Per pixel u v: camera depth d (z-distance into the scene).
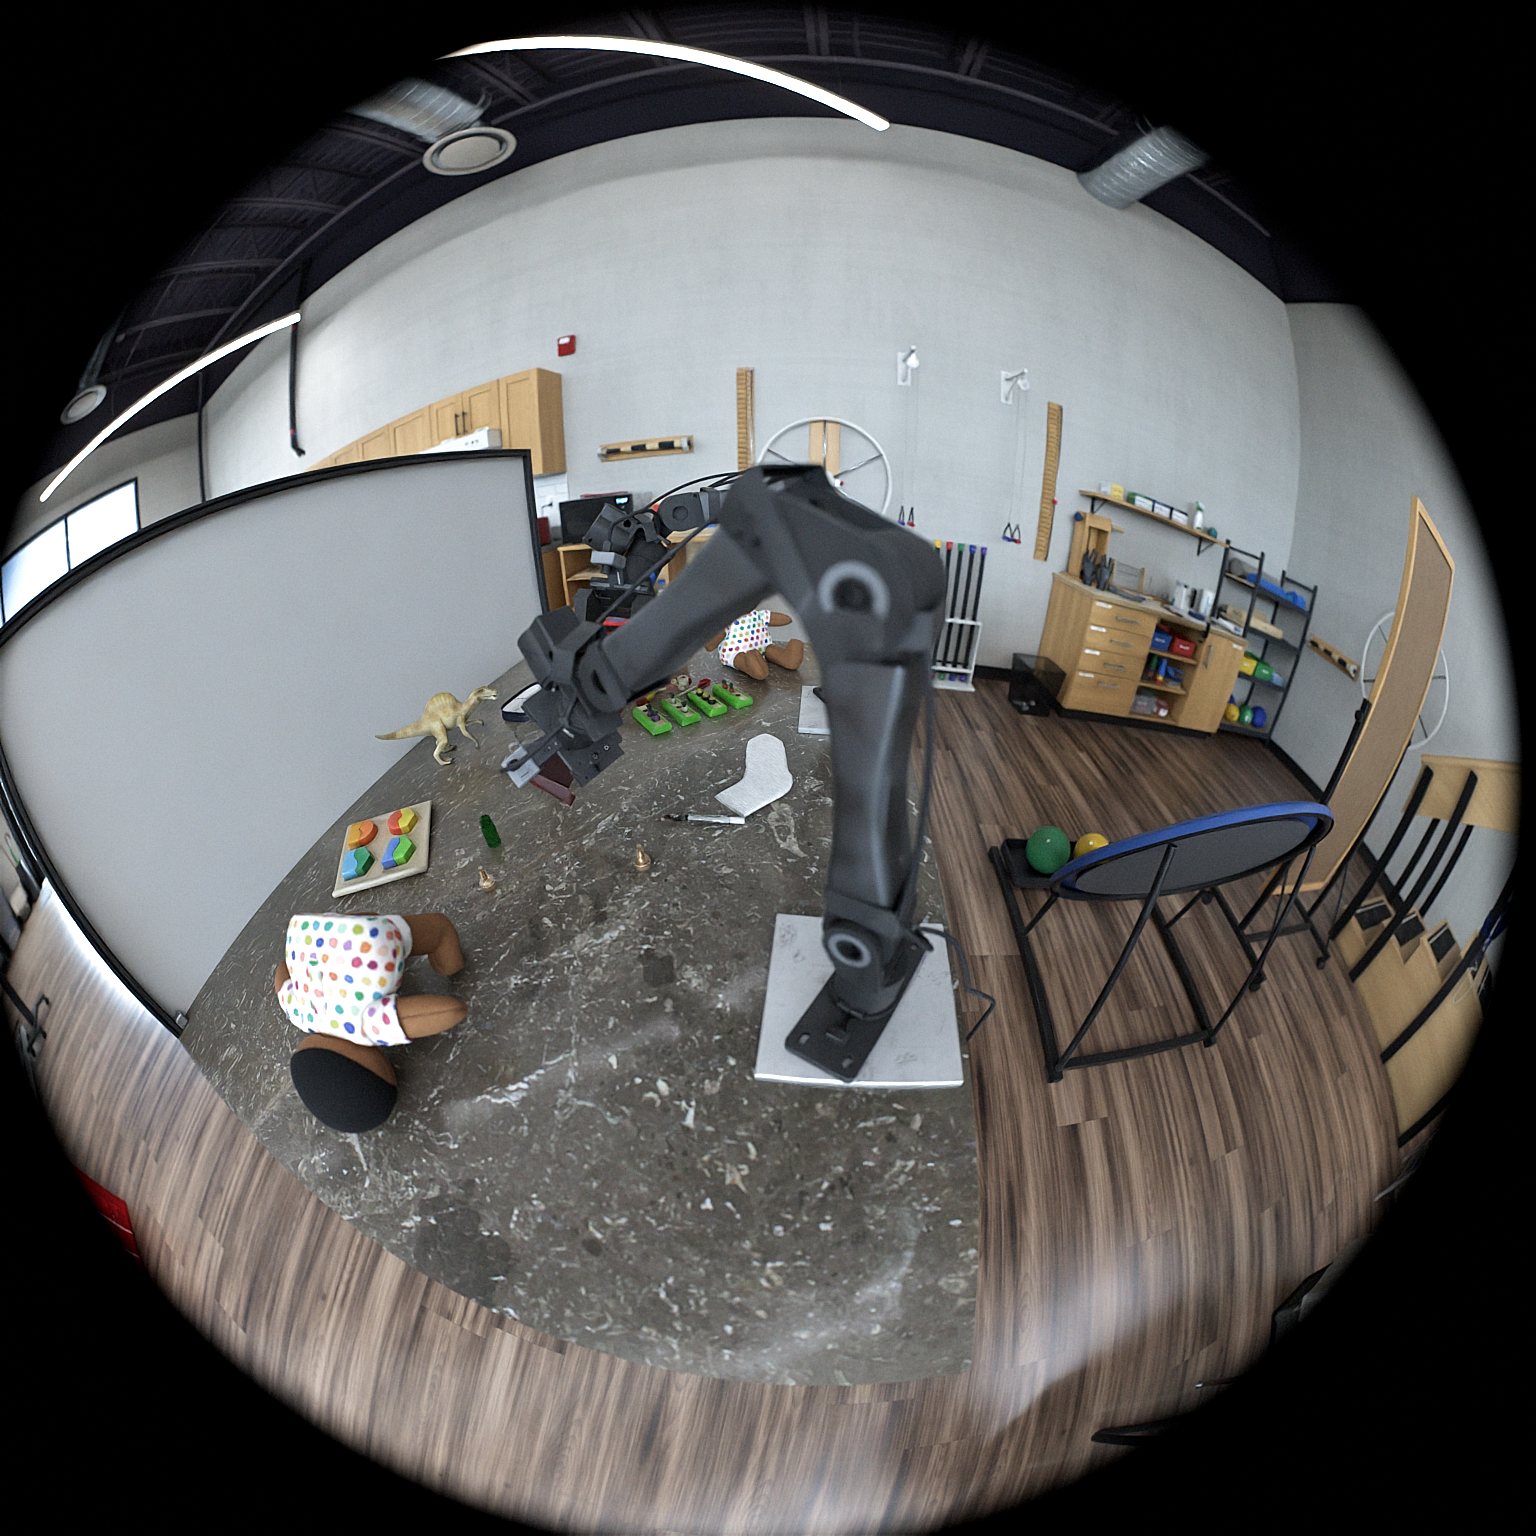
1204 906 1.290
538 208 1.336
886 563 0.203
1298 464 1.272
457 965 0.443
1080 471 2.103
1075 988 1.139
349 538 0.604
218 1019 0.308
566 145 0.924
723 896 0.570
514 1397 0.258
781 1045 0.399
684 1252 0.245
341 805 0.686
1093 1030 1.011
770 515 0.220
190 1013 0.291
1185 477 1.850
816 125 0.843
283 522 0.446
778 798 0.725
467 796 0.738
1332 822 0.498
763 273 1.728
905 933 0.328
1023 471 2.010
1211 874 0.928
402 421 2.100
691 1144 0.328
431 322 1.856
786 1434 0.252
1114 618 2.123
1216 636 1.967
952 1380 0.318
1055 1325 0.361
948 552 2.481
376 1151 0.265
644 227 1.524
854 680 0.257
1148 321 1.256
